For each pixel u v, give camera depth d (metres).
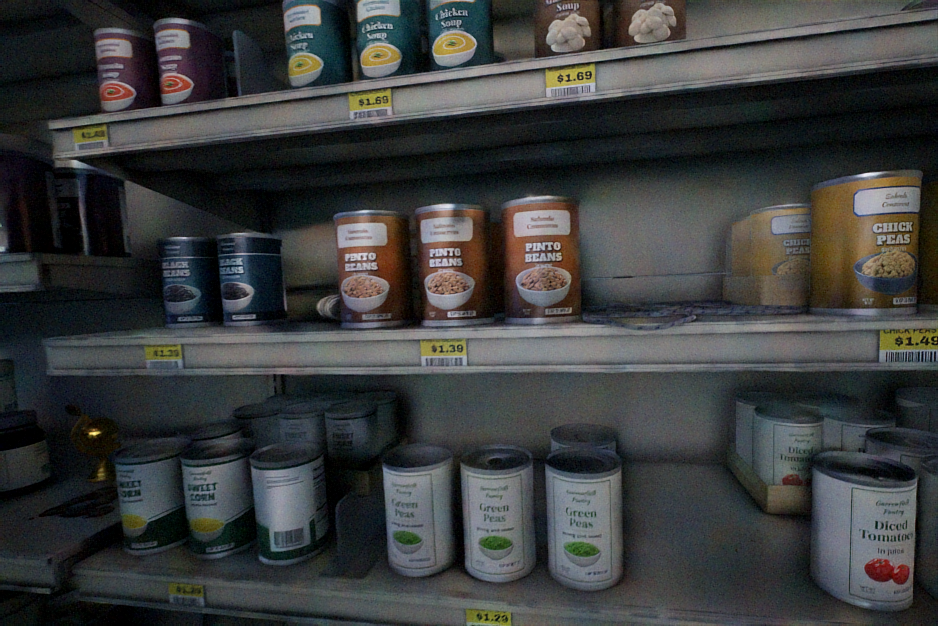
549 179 0.747
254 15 0.672
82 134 0.499
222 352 0.461
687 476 0.684
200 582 0.484
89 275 0.544
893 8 0.644
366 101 0.440
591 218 0.741
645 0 0.414
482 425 0.805
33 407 0.977
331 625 0.460
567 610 0.415
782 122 0.554
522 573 0.461
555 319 0.423
